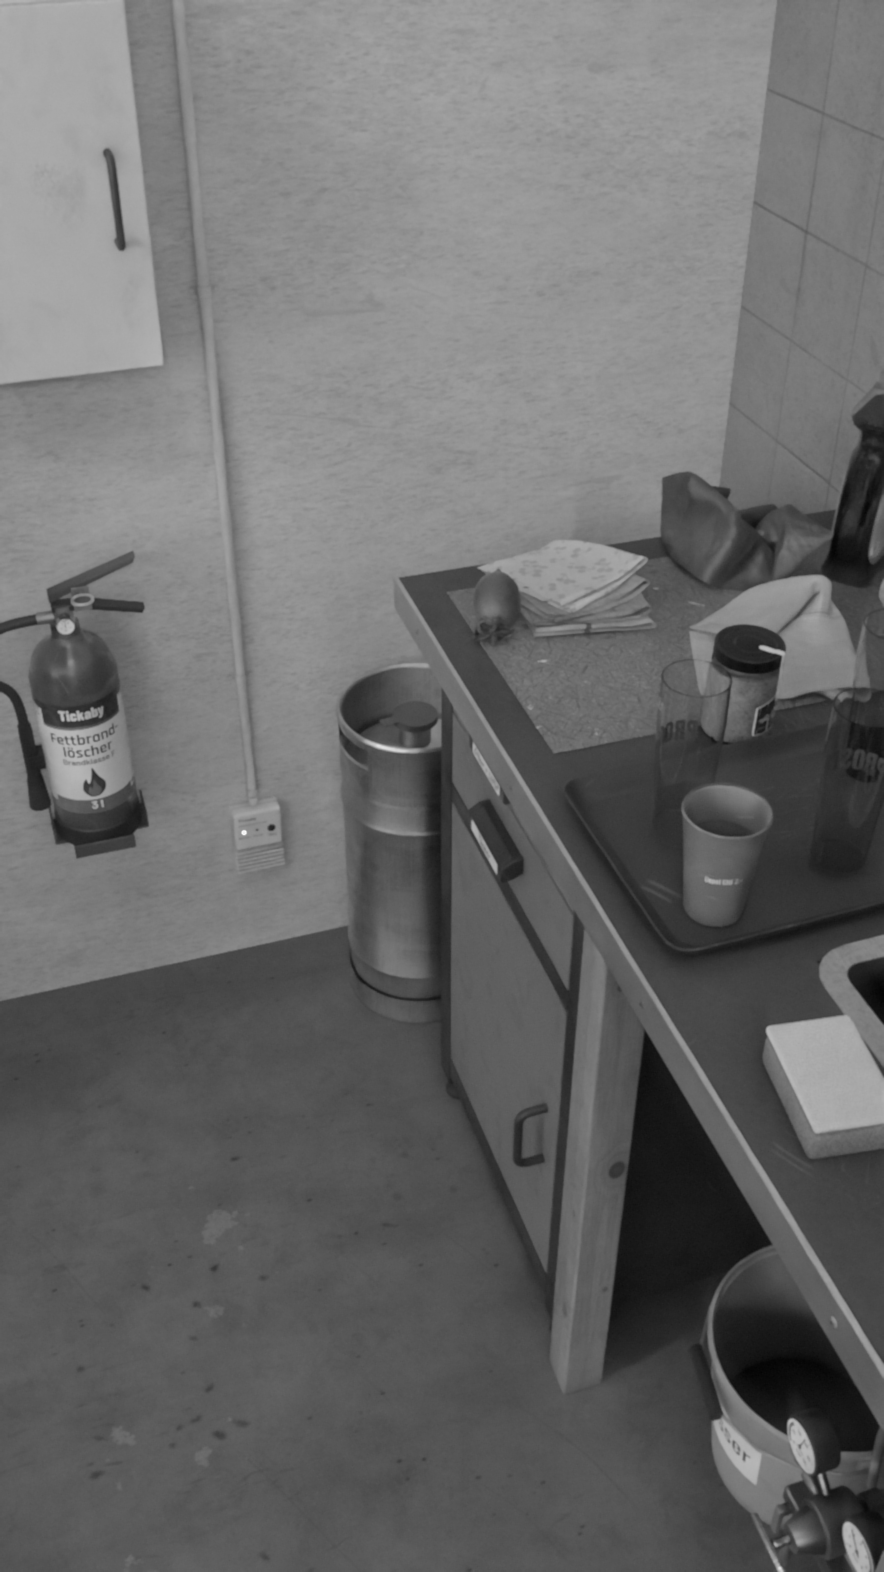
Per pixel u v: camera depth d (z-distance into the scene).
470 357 2.075
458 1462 1.833
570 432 2.197
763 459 2.188
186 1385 1.916
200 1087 2.330
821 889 1.320
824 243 1.922
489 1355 1.954
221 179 1.826
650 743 1.509
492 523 2.246
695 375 2.208
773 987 1.225
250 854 2.426
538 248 2.012
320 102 1.810
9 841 2.300
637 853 1.360
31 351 1.743
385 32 1.786
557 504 2.263
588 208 2.001
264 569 2.166
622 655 1.643
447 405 2.107
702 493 1.737
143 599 2.131
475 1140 2.247
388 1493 1.801
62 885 2.383
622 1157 1.632
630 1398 1.904
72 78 1.586
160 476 2.030
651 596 1.751
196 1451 1.843
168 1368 1.936
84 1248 2.086
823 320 1.960
